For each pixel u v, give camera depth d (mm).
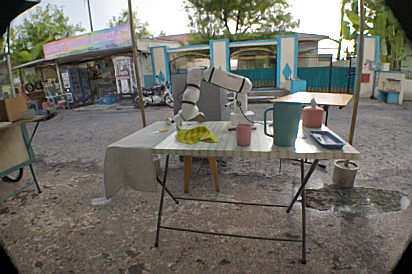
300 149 847
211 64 8781
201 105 2230
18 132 1690
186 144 999
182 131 1231
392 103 6157
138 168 1016
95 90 11371
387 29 7618
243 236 1176
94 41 7923
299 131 1092
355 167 1751
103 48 7942
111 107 8887
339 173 1769
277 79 8393
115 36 7664
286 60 8115
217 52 8612
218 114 2184
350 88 8228
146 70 8887
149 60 9126
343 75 8118
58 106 9168
